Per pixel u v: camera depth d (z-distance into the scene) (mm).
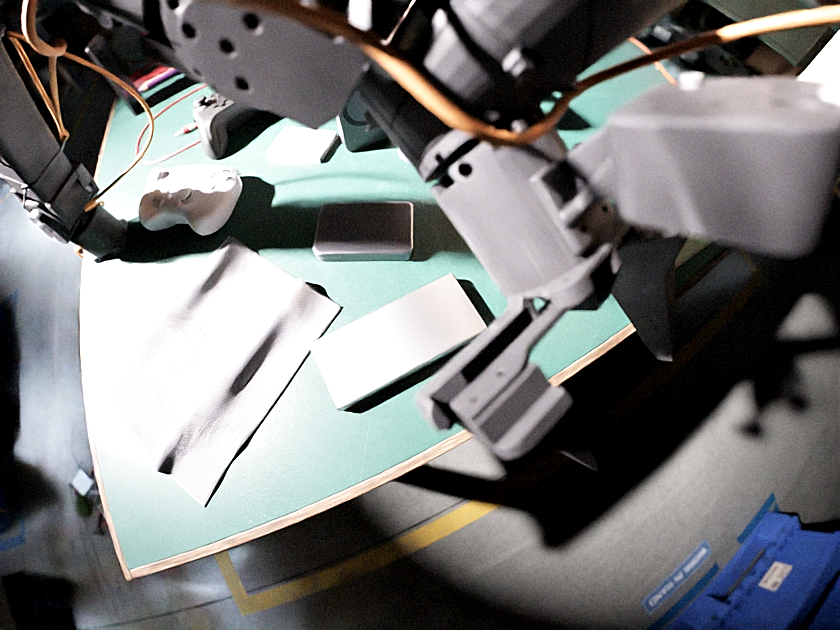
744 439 893
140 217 294
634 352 1032
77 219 249
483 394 95
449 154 99
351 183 340
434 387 106
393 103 96
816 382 957
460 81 79
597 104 415
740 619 513
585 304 123
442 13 65
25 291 1125
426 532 833
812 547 512
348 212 305
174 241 316
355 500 866
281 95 82
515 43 64
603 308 286
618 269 102
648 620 682
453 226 318
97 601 646
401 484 886
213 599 717
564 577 768
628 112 53
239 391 252
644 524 814
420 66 79
